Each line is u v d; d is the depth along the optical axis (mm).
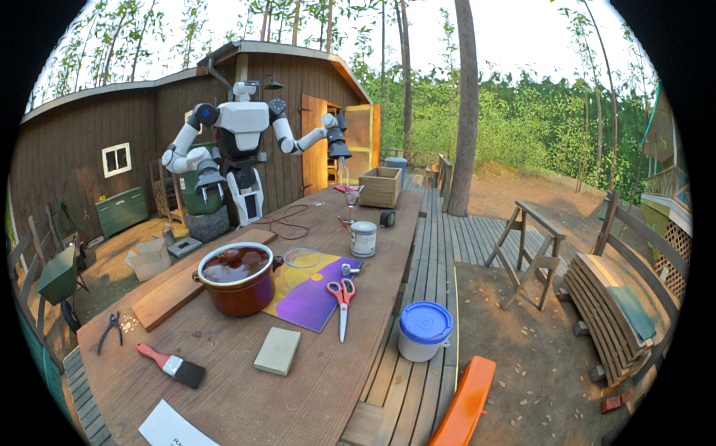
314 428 223
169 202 2981
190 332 367
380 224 970
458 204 3309
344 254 741
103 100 1579
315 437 208
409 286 1737
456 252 2254
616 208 960
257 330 413
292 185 3495
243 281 399
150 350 268
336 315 474
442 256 2183
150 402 168
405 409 768
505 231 1771
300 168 3626
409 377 989
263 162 2746
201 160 660
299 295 532
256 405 248
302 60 2921
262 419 225
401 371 996
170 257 1981
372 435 232
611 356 367
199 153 666
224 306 412
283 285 567
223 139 918
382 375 981
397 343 1194
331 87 4040
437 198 4438
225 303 407
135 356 244
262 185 2818
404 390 877
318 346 388
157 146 3268
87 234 1893
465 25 1987
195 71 1995
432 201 4201
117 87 1672
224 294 395
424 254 2233
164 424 141
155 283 499
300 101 3199
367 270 651
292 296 527
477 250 2278
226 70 1997
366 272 641
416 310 1161
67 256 779
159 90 2704
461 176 3132
